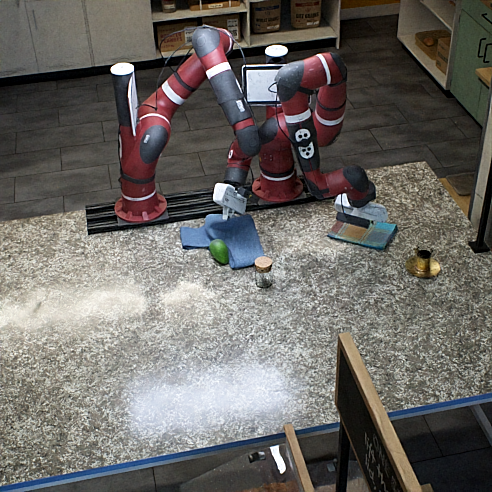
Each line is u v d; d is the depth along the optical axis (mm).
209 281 2900
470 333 2651
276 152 3097
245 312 2764
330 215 3201
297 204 3268
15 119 5796
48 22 5932
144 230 3158
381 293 2821
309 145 2713
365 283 2866
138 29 6111
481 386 2467
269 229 3139
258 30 6563
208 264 2978
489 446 3391
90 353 2629
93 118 5774
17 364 2599
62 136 5581
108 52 6169
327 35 6524
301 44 6551
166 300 2825
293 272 2927
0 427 2394
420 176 3406
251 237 3096
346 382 1381
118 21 6041
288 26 6693
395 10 7117
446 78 5734
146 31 6134
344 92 2758
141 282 2907
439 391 2456
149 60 6352
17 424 2402
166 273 2943
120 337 2684
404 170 3447
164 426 2379
